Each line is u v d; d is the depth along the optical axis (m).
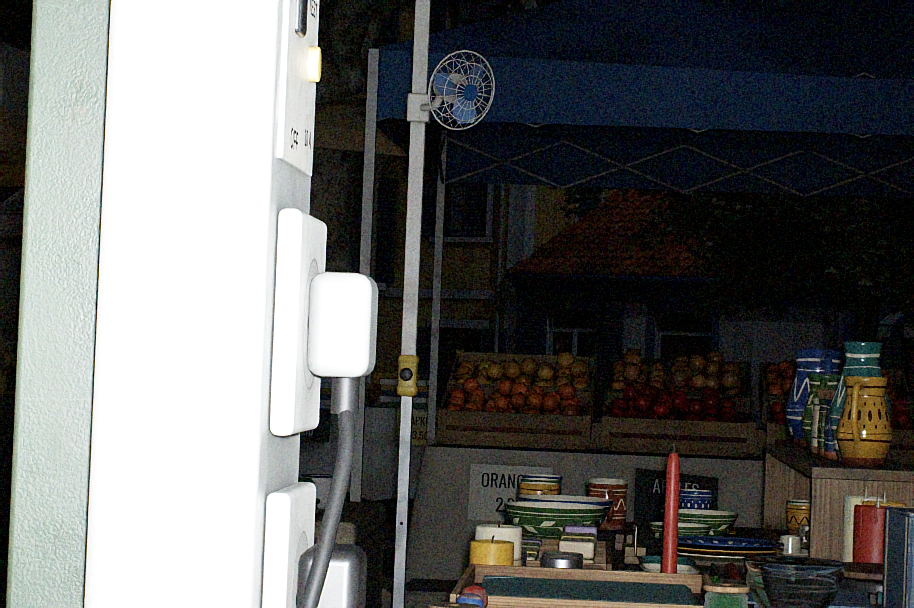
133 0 0.853
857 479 3.876
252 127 0.849
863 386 3.948
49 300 0.905
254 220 0.849
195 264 0.849
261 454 0.855
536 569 3.053
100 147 0.905
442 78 4.848
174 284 0.850
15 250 5.796
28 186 0.907
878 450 3.949
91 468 0.852
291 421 0.867
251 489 0.848
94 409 0.852
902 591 2.895
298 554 0.896
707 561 3.953
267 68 0.851
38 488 0.903
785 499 4.955
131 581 0.848
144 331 0.850
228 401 0.848
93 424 0.853
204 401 0.848
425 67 4.994
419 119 4.985
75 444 0.903
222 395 0.848
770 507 4.957
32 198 0.906
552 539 4.065
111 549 0.849
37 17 0.908
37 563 0.903
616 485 4.714
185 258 0.850
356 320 0.890
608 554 3.783
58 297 0.905
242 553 0.846
